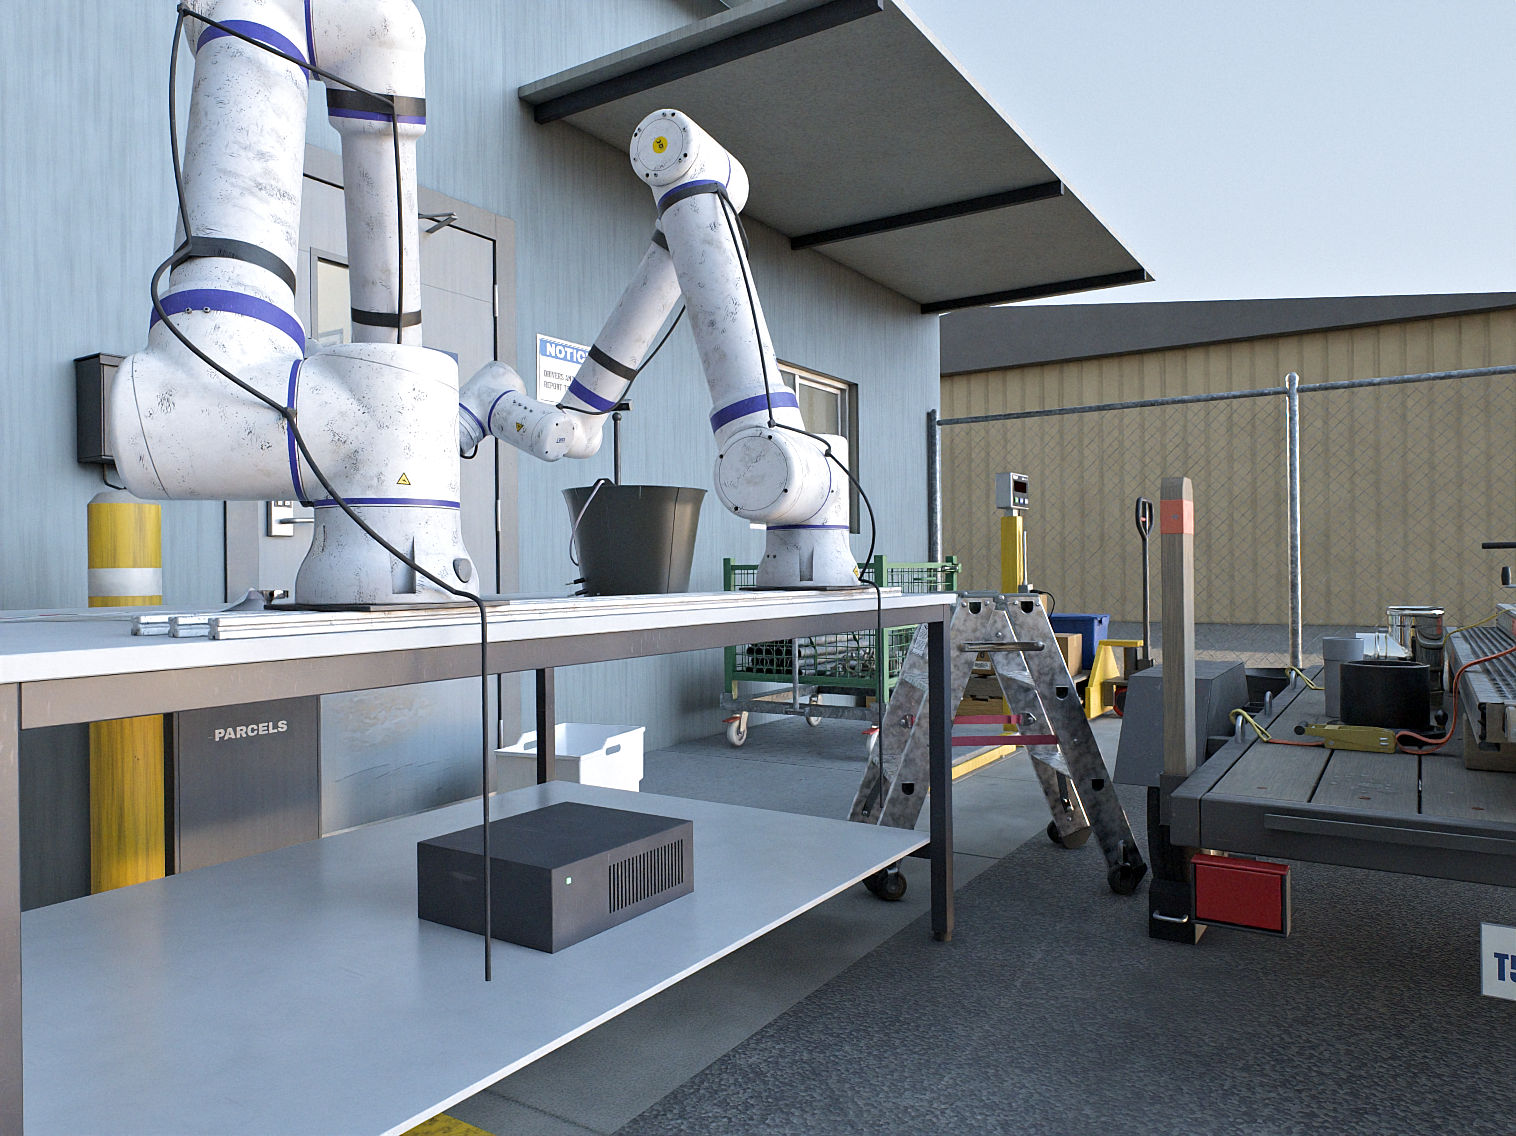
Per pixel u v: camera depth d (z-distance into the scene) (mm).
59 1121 1154
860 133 4211
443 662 1147
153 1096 1208
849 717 4144
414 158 1456
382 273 1470
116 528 2209
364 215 1438
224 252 1149
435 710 3508
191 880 2065
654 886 1854
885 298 6499
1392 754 1942
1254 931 1506
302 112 1304
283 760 2607
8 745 797
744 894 1935
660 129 1811
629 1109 1610
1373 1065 1723
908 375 6780
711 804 2683
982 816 3479
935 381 7157
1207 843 1591
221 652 927
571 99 3822
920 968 2164
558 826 1921
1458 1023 1876
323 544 1117
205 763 2440
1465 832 1414
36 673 805
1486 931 1398
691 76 3709
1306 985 2053
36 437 2503
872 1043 1824
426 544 1130
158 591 2278
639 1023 1916
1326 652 2425
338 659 1037
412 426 1124
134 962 1629
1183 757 1775
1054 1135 1522
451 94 3591
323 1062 1287
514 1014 1420
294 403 1090
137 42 2710
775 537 1928
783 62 3615
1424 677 2063
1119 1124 1550
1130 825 3336
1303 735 2163
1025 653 2664
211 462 1079
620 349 2053
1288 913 1500
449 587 1112
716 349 1787
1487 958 1397
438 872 1790
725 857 2186
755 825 2457
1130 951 2245
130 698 872
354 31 1332
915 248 5733
